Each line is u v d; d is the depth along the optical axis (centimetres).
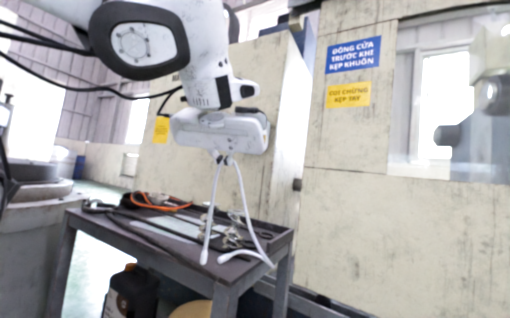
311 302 76.2
